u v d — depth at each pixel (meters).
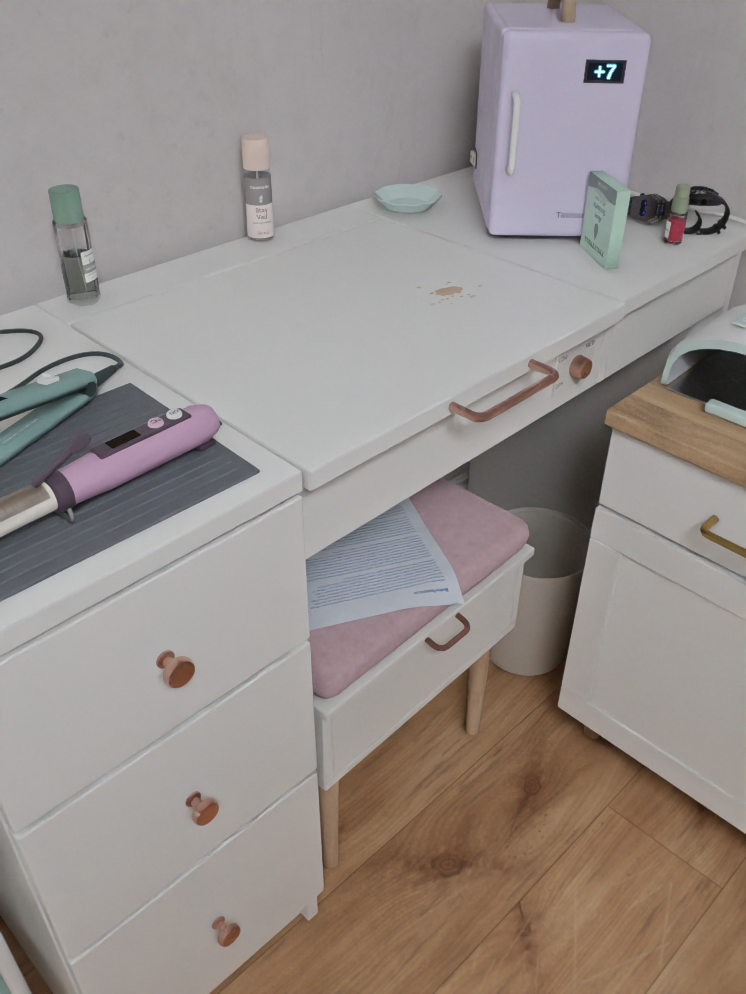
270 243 1.198
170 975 0.974
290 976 1.159
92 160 1.036
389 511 1.227
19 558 0.666
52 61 0.954
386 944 1.195
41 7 0.921
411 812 1.361
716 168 1.297
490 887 1.262
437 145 1.441
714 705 1.177
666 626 1.180
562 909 1.236
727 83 1.235
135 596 0.687
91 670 0.688
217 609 0.764
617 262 1.129
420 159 1.427
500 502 1.873
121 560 0.671
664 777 1.300
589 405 1.594
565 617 1.503
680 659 1.187
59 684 0.670
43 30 0.933
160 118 1.074
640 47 1.058
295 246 1.193
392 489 0.910
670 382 1.140
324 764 1.078
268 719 0.894
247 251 1.174
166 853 0.867
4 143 0.956
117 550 0.680
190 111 1.099
